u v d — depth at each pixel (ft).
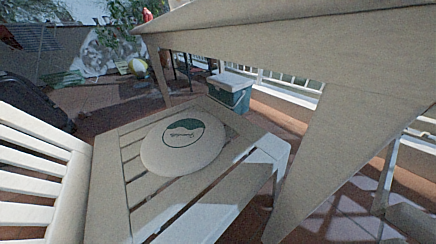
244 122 1.231
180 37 1.132
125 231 0.591
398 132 0.324
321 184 0.556
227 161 0.876
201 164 0.809
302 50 0.408
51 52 6.647
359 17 0.289
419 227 0.842
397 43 0.264
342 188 1.938
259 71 4.067
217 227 0.592
